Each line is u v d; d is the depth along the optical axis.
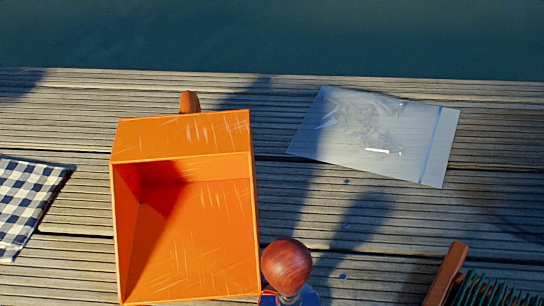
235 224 0.571
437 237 0.554
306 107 0.710
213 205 0.591
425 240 0.552
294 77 0.758
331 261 0.538
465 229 0.560
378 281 0.519
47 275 0.540
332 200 0.595
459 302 0.463
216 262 0.537
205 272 0.530
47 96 0.750
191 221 0.576
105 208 0.601
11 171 0.642
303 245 0.446
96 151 0.676
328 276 0.525
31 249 0.564
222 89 0.747
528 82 0.728
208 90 0.749
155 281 0.525
